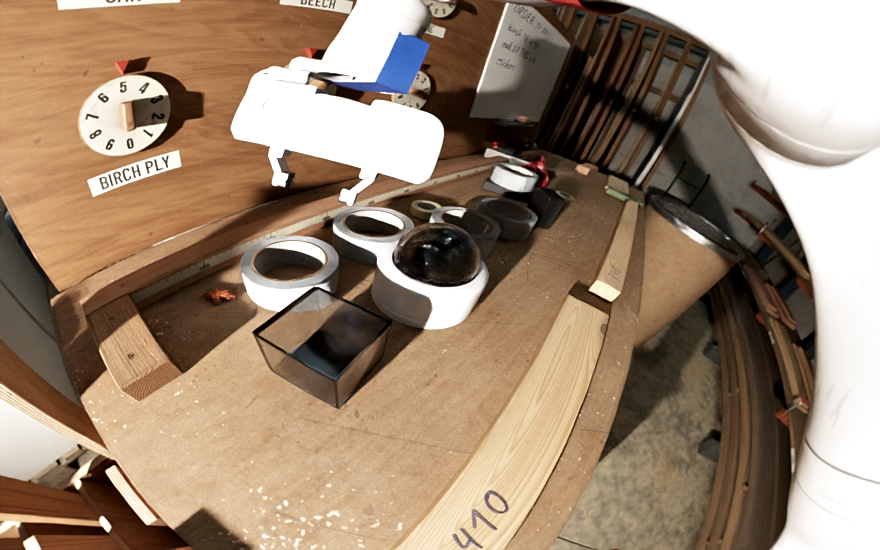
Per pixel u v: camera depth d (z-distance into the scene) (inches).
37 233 7.49
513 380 12.24
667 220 42.19
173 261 11.97
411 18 6.74
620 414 48.61
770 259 85.94
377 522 7.03
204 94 10.89
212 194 15.71
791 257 46.33
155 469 6.34
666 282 45.62
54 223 8.19
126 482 7.22
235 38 9.40
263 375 10.30
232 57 10.27
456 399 11.13
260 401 9.48
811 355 41.56
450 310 12.78
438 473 8.70
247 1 7.75
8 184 4.96
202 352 10.34
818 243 2.72
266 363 10.72
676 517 30.31
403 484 8.22
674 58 74.47
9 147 4.16
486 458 8.69
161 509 5.31
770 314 51.32
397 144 9.71
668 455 41.57
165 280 11.42
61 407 6.70
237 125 9.14
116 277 11.88
